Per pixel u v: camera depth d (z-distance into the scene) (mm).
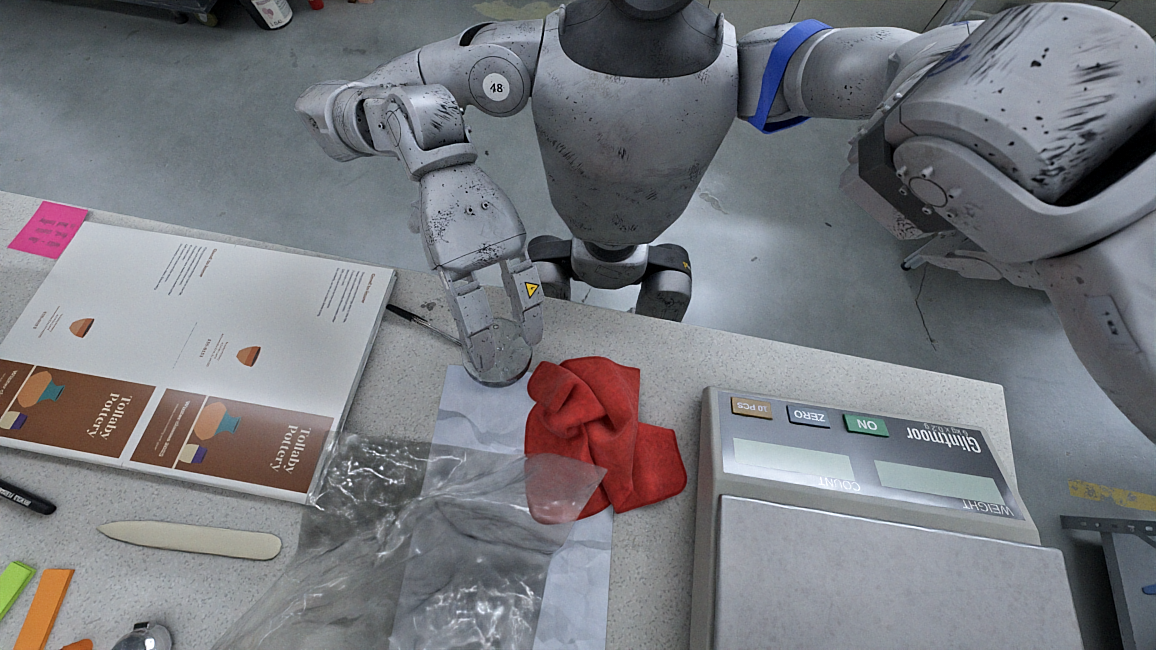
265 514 468
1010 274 187
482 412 507
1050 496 1315
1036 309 1538
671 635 430
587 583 445
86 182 1713
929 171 144
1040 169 126
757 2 1803
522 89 434
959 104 131
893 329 1507
